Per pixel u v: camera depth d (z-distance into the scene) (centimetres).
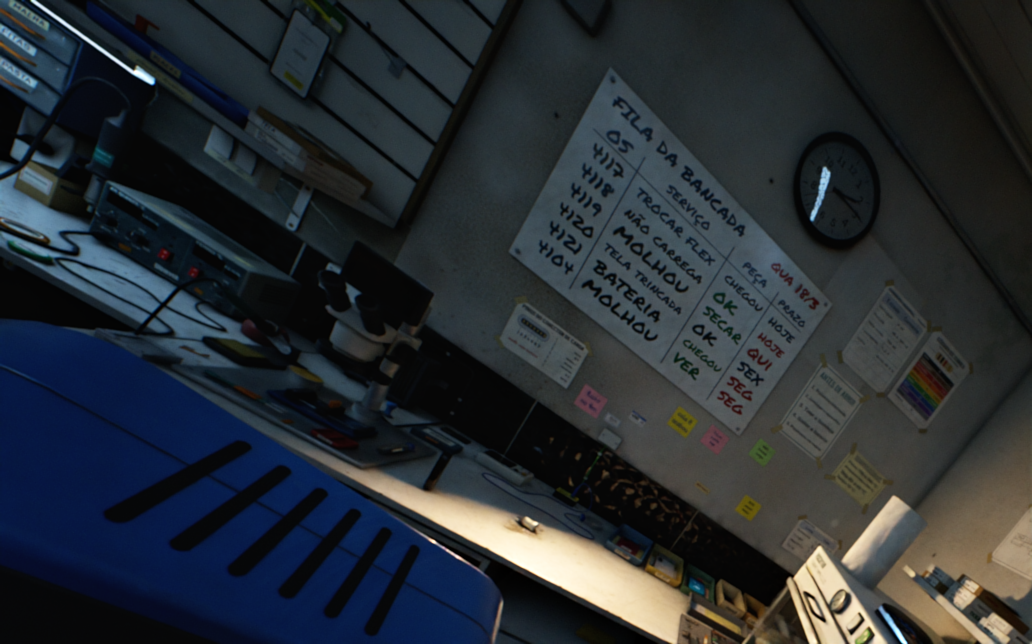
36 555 10.3
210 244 101.0
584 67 115.5
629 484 156.8
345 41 103.8
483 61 109.7
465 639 19.7
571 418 145.4
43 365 12.7
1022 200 151.5
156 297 93.9
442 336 129.4
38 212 91.5
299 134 88.5
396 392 124.3
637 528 163.3
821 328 152.3
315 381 102.2
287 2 99.8
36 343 13.2
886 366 161.9
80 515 11.3
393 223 116.4
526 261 127.2
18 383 11.9
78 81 89.2
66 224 94.3
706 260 136.9
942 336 162.6
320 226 115.6
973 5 119.6
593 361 140.8
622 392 145.9
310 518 16.9
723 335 145.8
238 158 89.8
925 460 180.0
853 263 147.0
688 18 116.5
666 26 116.1
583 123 119.1
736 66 122.2
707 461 160.5
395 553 19.4
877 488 179.7
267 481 16.3
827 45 123.3
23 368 12.3
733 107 125.3
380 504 96.1
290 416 90.5
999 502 144.9
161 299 95.2
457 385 134.6
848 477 175.1
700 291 139.7
